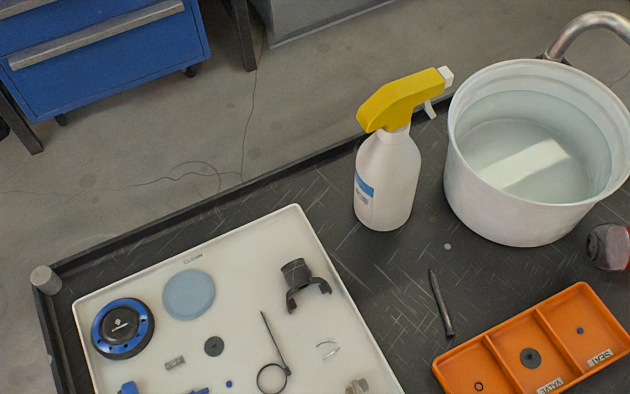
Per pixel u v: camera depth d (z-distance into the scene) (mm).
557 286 649
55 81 1676
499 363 598
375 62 2005
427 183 728
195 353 622
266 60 2033
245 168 1793
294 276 639
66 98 1740
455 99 648
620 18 741
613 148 638
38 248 1675
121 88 1806
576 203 565
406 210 668
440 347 618
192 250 677
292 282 639
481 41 2034
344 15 2103
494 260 669
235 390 600
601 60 1963
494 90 692
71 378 617
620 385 590
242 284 662
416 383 600
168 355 622
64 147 1866
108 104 1955
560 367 598
